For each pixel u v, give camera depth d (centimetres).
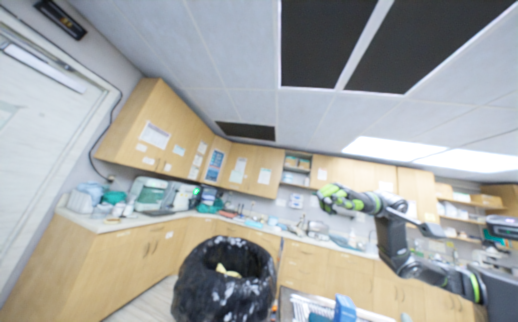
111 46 100.2
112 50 101.3
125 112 112.5
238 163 241.9
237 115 173.6
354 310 38.7
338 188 25.7
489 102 81.2
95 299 78.8
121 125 107.9
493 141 112.4
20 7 62.5
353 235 191.6
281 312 47.6
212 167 228.9
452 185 201.8
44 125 80.2
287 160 233.1
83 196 88.7
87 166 100.0
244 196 254.9
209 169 225.2
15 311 68.4
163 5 70.8
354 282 141.9
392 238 30.7
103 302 83.4
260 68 99.7
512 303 30.7
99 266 79.0
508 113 85.5
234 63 99.8
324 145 203.1
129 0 70.9
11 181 72.0
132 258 99.7
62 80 81.7
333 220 218.2
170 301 117.9
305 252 156.5
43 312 65.8
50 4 69.7
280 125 175.7
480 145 121.3
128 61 113.3
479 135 110.5
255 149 245.2
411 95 91.4
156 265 124.0
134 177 137.6
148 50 101.6
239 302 51.7
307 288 147.3
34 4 65.2
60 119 86.2
